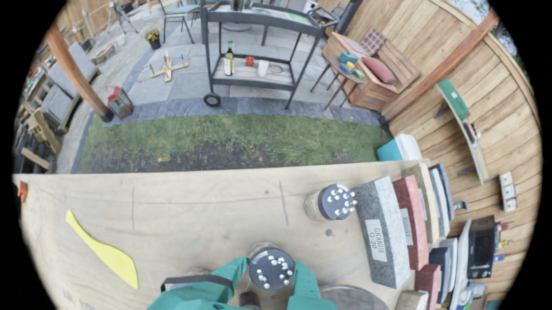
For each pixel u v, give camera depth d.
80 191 0.074
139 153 0.840
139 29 1.495
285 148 1.148
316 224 0.136
